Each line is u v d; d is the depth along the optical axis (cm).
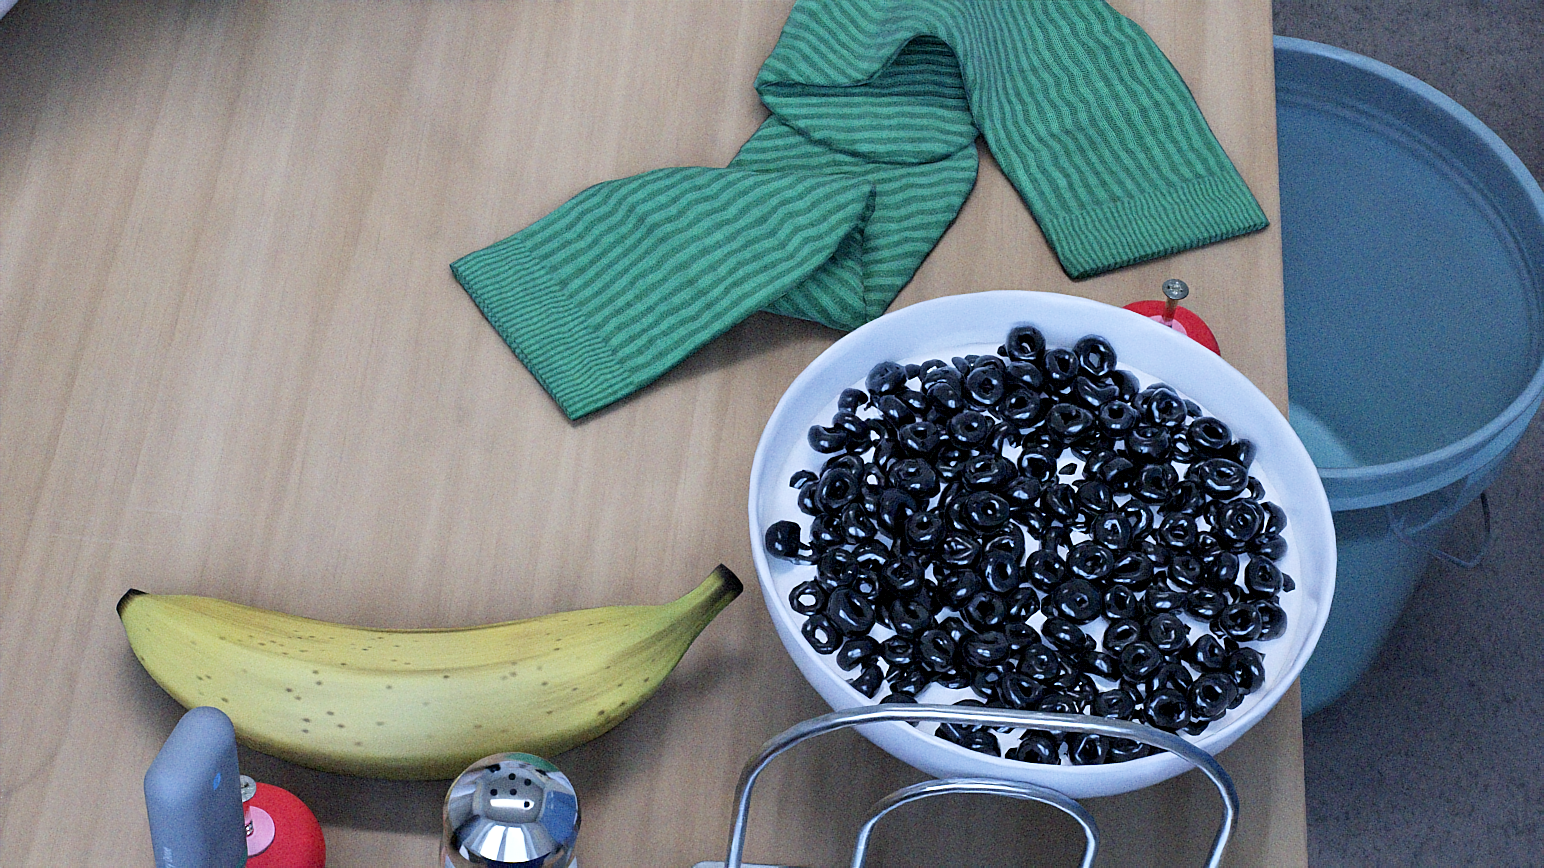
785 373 93.4
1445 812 174.2
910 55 101.3
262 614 83.4
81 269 93.5
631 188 95.4
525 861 73.2
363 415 91.1
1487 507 172.5
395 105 98.8
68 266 93.6
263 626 82.7
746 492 90.5
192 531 88.0
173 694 82.3
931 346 87.9
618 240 94.6
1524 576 184.9
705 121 99.5
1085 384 86.4
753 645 87.3
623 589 88.0
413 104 98.9
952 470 84.9
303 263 94.4
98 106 97.6
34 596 86.2
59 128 96.9
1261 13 104.8
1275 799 85.6
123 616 83.7
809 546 83.2
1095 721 75.6
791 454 85.3
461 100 99.1
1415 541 158.0
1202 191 98.9
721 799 84.1
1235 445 86.1
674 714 85.6
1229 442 86.0
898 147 98.4
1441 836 173.2
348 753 81.2
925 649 80.7
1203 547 84.3
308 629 82.9
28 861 81.1
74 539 87.5
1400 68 210.6
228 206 95.6
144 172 96.1
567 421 91.6
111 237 94.4
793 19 100.5
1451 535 186.3
